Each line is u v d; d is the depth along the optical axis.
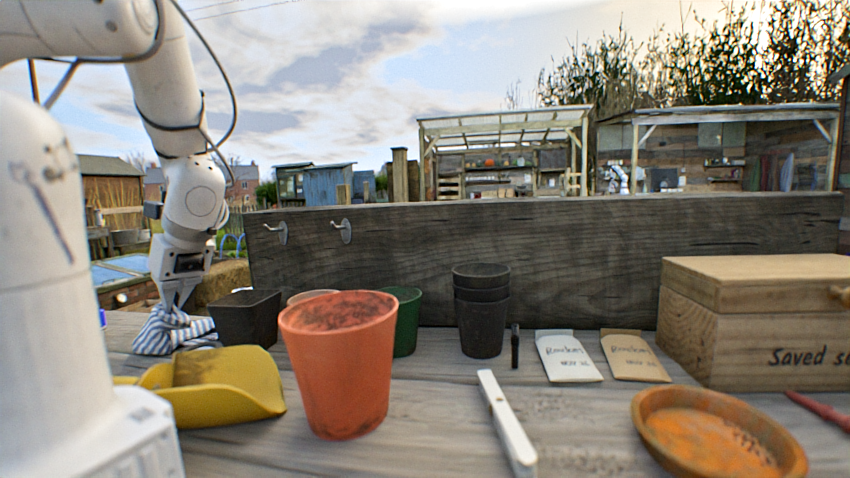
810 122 5.820
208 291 3.731
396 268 0.604
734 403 0.314
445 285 0.592
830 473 0.249
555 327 0.567
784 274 0.354
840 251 3.387
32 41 0.270
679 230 0.508
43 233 0.189
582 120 6.535
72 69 0.303
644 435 0.283
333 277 0.629
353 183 8.316
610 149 9.033
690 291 0.407
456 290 0.481
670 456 0.257
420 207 0.579
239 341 0.506
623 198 0.518
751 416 0.299
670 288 0.458
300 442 0.328
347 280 0.625
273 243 0.644
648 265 0.525
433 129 7.116
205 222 0.497
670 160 7.964
